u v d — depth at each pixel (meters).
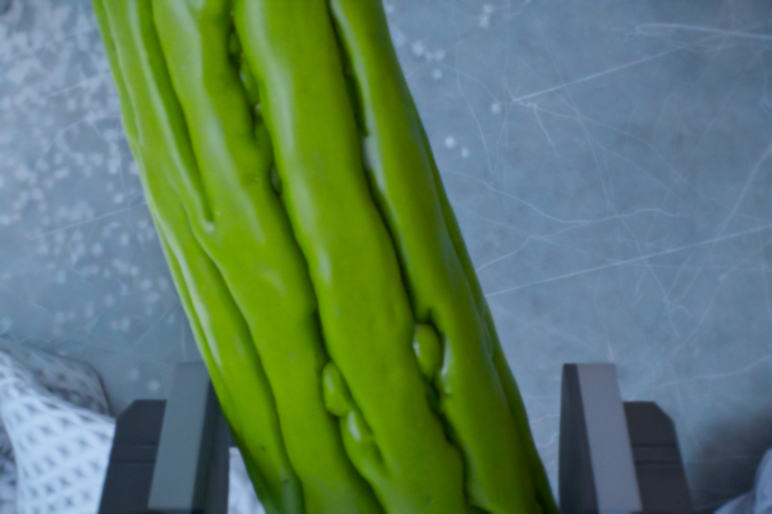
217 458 0.270
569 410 0.273
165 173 0.247
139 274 0.466
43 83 0.467
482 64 0.474
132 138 0.249
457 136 0.472
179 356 0.465
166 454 0.261
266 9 0.236
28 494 0.419
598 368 0.279
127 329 0.464
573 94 0.475
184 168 0.244
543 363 0.470
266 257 0.246
